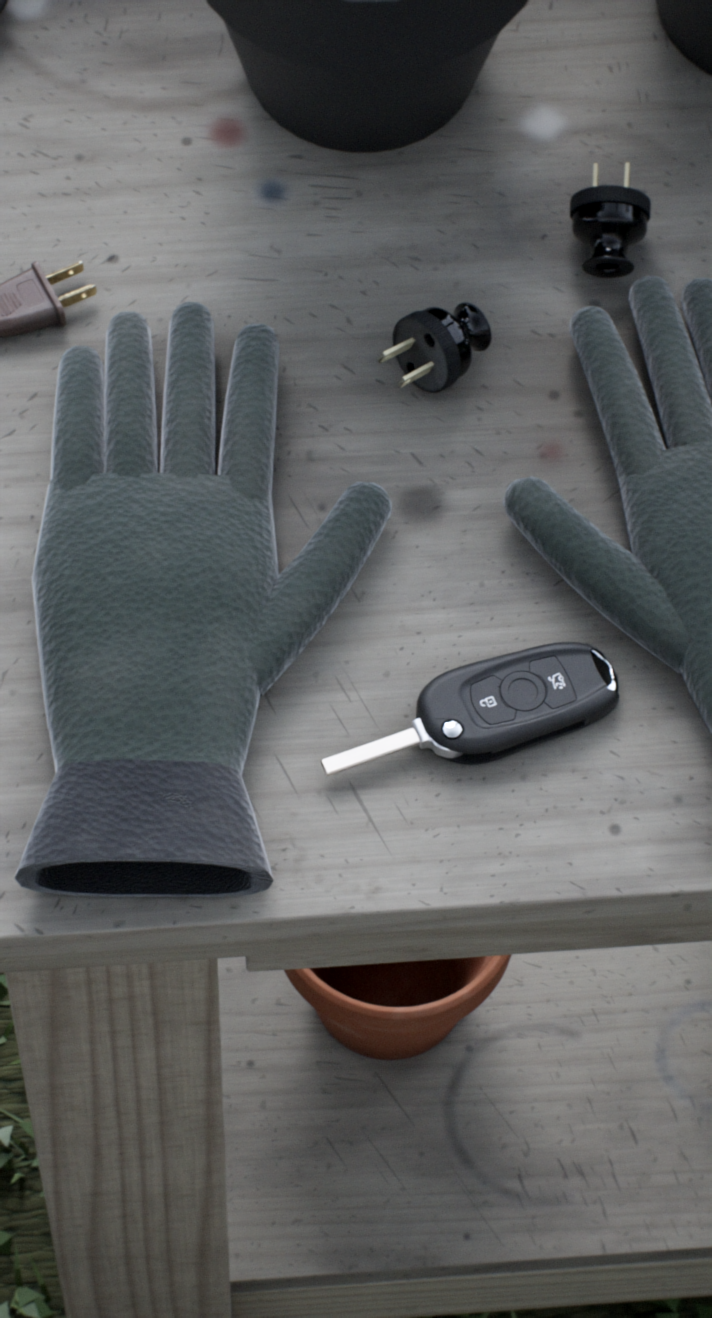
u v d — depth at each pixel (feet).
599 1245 6.359
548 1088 6.507
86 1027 4.845
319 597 4.293
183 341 4.471
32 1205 6.998
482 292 4.610
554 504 4.366
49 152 4.712
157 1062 4.984
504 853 4.210
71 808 4.140
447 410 4.519
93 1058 4.950
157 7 4.837
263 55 4.528
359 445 4.491
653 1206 6.397
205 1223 5.628
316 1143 6.448
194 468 4.375
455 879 4.192
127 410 4.409
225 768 4.183
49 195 4.678
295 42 4.405
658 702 4.314
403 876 4.193
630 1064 6.533
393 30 4.357
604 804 4.244
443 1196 6.401
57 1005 4.766
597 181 4.622
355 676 4.326
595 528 4.355
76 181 4.689
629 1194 6.408
